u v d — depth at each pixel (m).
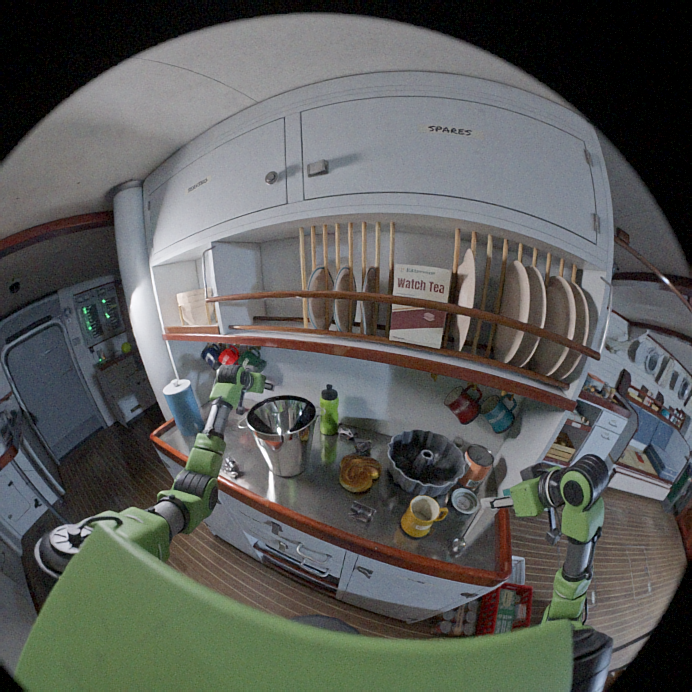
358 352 0.509
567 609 0.128
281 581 1.156
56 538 0.104
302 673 0.051
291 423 0.807
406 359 0.466
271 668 0.052
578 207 0.111
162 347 0.880
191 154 0.340
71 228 0.422
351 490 0.673
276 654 0.058
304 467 0.746
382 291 0.616
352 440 0.876
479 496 0.610
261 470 0.763
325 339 0.578
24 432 1.101
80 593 0.057
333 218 0.395
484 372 0.401
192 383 1.036
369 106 0.172
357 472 0.681
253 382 0.665
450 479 0.656
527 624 0.544
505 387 0.385
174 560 1.202
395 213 0.321
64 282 1.247
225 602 0.077
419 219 0.335
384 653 0.056
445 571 0.423
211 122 0.248
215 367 1.030
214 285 0.590
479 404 0.609
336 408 0.842
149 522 0.235
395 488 0.678
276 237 0.609
